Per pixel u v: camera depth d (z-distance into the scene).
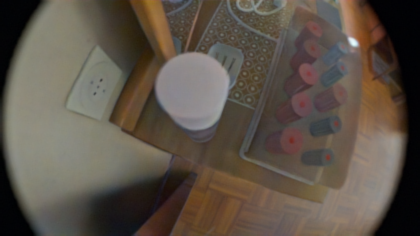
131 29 0.235
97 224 0.320
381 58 1.074
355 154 1.017
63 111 0.166
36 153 0.132
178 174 1.025
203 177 1.021
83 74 0.172
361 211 0.931
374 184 0.964
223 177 1.019
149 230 0.202
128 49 0.254
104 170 0.311
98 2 0.144
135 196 0.562
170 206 0.333
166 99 0.121
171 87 0.121
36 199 0.132
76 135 0.204
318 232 0.932
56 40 0.116
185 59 0.125
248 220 0.972
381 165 0.987
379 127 1.045
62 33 0.120
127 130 0.326
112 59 0.227
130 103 0.278
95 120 0.241
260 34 0.341
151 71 0.303
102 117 0.257
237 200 0.995
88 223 0.278
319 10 0.367
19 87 0.090
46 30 0.097
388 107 1.074
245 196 0.998
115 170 0.361
